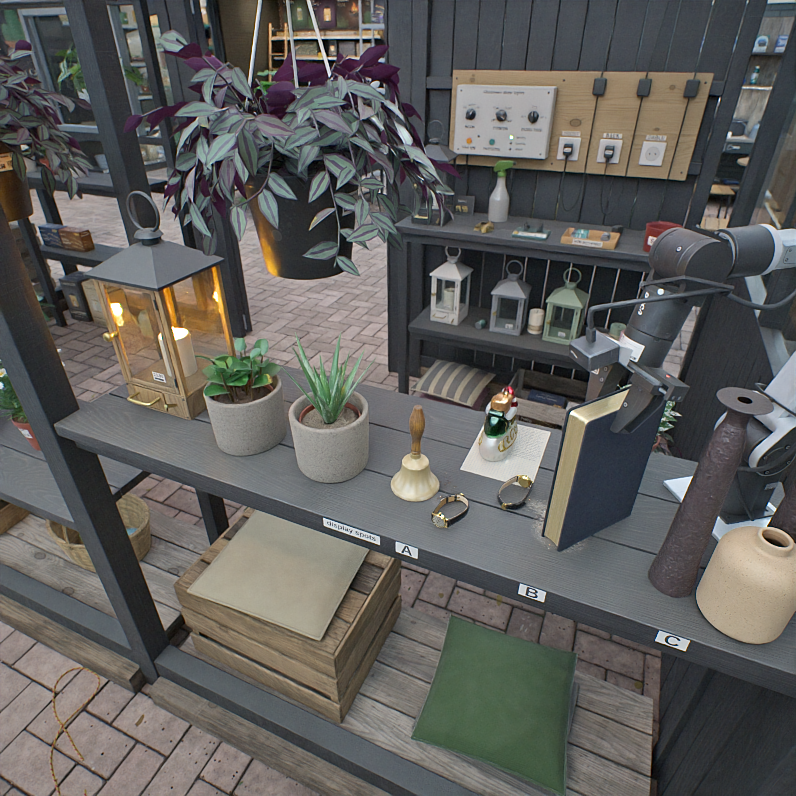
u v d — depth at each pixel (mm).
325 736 1340
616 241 2035
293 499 885
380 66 764
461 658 1416
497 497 878
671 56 1973
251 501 917
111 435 1033
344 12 10710
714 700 1092
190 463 962
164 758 1436
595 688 1494
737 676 699
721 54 1914
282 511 894
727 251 581
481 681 1352
